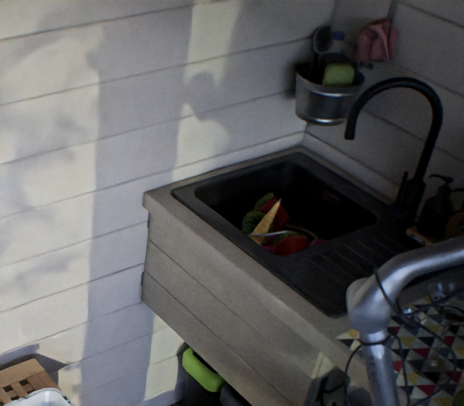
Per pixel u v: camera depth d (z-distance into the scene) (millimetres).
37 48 1766
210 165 2273
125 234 2244
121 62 1908
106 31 1836
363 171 2267
